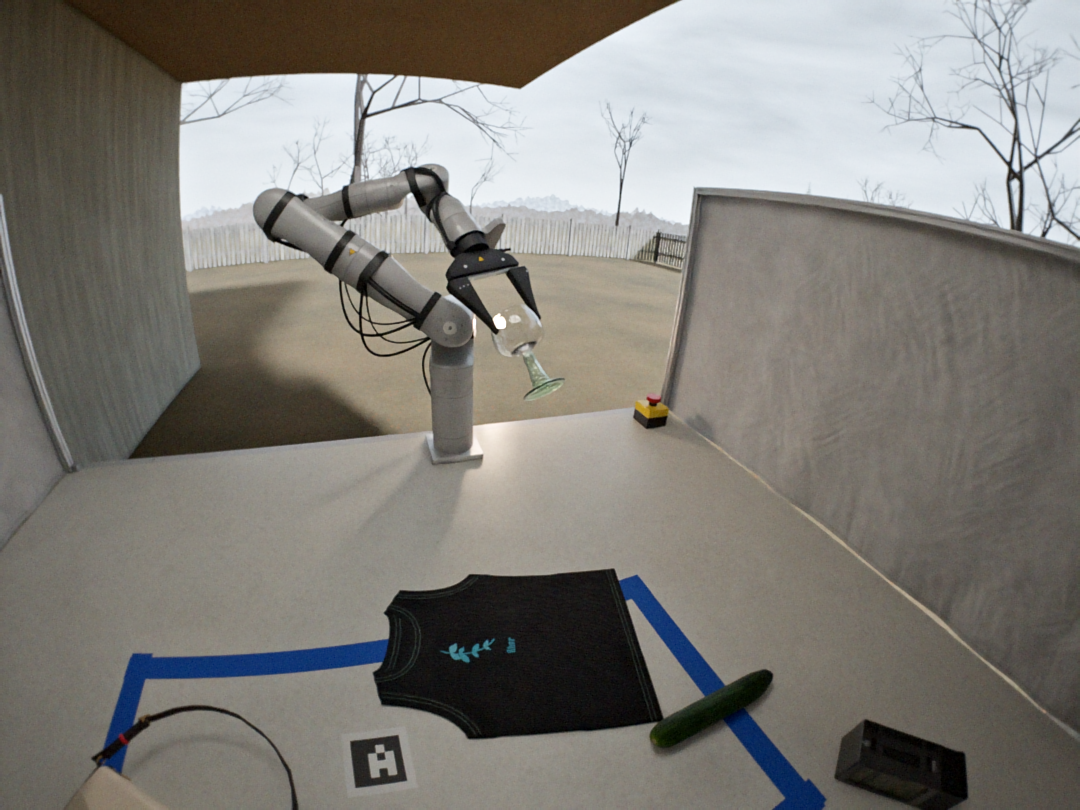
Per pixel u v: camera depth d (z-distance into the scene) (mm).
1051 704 274
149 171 1816
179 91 1965
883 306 604
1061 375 328
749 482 905
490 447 962
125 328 1732
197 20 1241
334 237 668
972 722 310
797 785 302
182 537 538
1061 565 312
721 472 939
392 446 919
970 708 330
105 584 395
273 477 746
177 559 494
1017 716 291
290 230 634
